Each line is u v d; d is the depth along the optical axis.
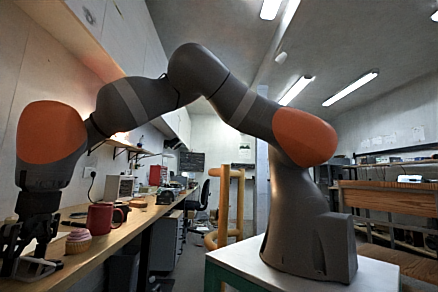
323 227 0.503
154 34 1.743
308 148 0.517
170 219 1.878
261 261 0.552
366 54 2.361
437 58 2.378
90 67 1.267
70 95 1.128
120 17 1.128
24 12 0.840
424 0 1.640
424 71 2.661
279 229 0.542
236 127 0.600
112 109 0.469
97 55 1.133
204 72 0.510
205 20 1.951
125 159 1.877
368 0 1.662
